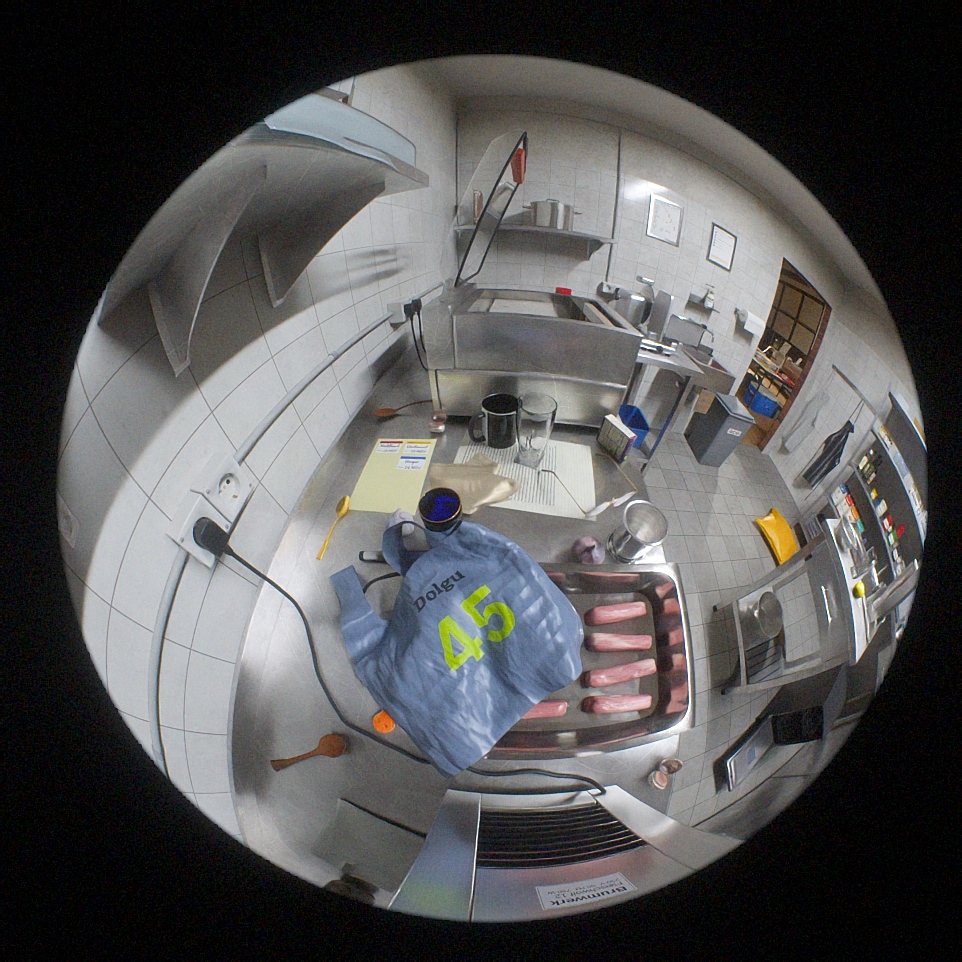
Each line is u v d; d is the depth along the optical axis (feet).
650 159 1.480
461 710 0.755
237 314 0.672
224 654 0.677
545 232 3.280
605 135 1.286
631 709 0.809
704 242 2.676
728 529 4.748
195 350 0.512
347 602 1.125
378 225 1.473
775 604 2.634
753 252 2.174
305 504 1.414
